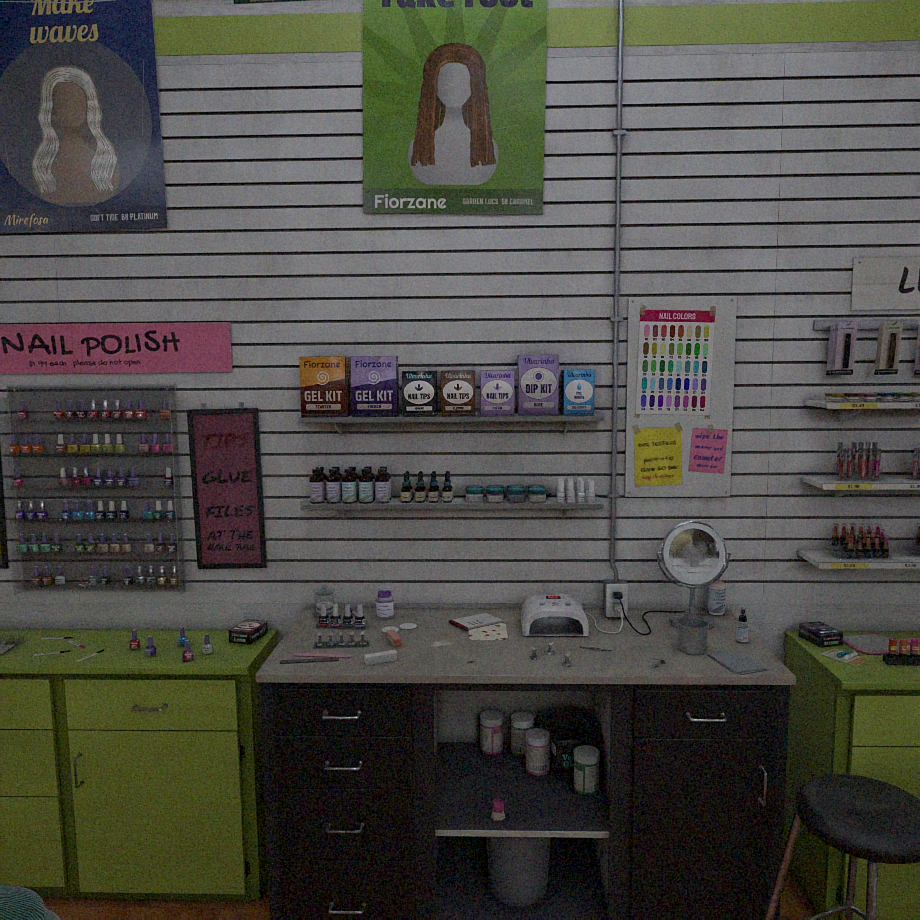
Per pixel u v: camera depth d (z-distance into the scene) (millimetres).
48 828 2537
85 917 2497
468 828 2286
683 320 2599
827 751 2397
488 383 2524
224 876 2539
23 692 2482
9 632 2772
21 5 2544
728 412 2634
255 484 2719
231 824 2516
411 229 2613
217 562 2758
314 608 2761
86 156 2597
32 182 2613
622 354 2630
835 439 2644
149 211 2613
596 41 2509
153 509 2747
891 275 2566
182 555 2764
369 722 2200
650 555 2712
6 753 2509
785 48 2495
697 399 2630
